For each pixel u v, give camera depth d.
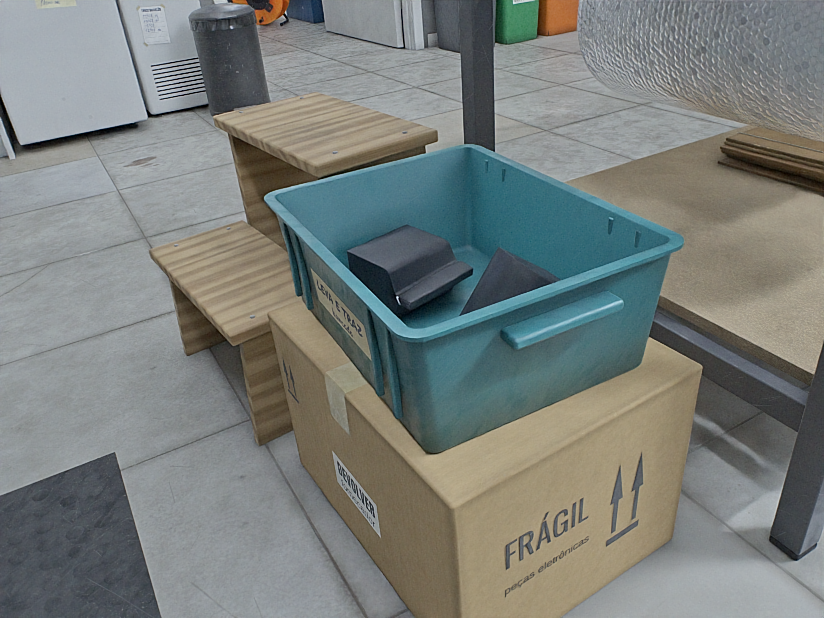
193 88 2.945
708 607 0.779
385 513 0.751
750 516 0.883
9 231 1.938
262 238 1.220
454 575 0.637
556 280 0.677
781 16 0.781
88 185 2.229
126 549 0.914
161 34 2.796
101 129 2.832
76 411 1.189
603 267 0.615
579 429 0.655
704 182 1.259
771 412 0.790
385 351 0.629
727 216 1.128
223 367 1.270
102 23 2.529
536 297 0.580
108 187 2.196
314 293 0.815
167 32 2.804
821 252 0.999
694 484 0.937
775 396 0.778
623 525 0.773
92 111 2.634
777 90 0.824
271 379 1.037
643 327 0.692
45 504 0.998
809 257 0.989
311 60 3.750
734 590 0.795
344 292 0.683
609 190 1.262
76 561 0.903
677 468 0.789
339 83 3.213
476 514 0.609
